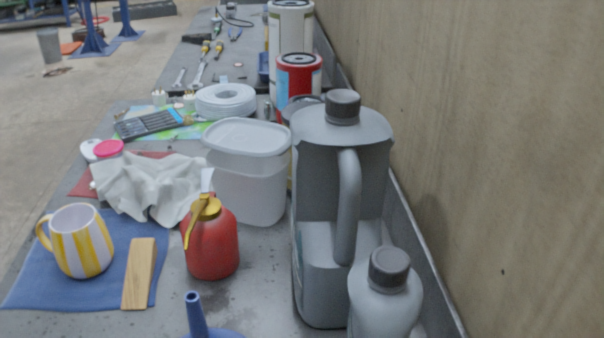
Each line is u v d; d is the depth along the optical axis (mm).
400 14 759
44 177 2531
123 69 4196
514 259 421
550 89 353
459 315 555
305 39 1103
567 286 335
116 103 1269
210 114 1135
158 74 4051
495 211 460
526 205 399
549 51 350
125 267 698
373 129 513
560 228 346
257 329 604
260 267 709
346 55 1287
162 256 723
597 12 284
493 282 465
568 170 334
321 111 552
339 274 546
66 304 624
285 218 818
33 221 2169
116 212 821
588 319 306
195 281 679
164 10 6125
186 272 695
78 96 3620
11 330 574
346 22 1263
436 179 631
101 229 662
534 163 384
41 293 638
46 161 2692
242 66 1544
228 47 1746
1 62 4590
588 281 308
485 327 482
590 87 301
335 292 559
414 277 428
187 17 6108
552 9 338
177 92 1400
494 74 449
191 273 688
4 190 2404
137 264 674
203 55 1622
